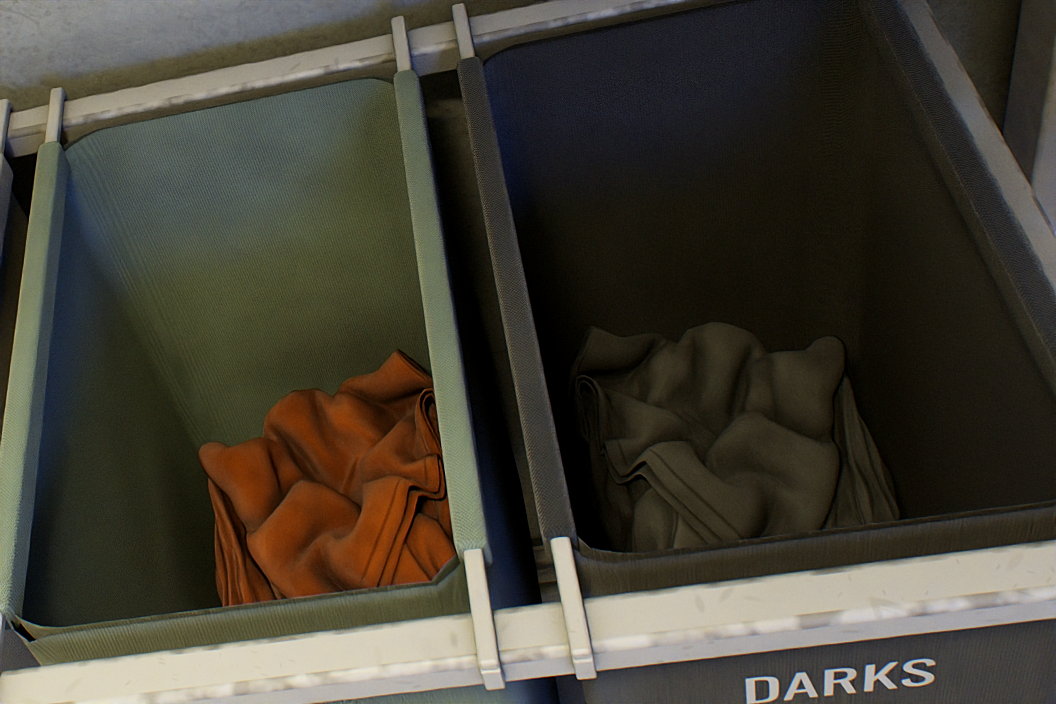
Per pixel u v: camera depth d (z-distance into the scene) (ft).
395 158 2.729
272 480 2.956
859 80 2.540
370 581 2.756
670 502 2.658
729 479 2.746
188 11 2.776
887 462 2.982
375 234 2.899
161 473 2.982
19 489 2.145
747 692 2.053
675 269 2.969
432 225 2.275
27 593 2.154
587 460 2.857
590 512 3.262
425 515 2.833
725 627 1.741
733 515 2.622
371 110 2.652
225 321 3.101
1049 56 2.541
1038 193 2.771
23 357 2.320
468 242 3.246
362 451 3.005
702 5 2.534
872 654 1.985
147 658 1.923
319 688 1.848
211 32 2.813
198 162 2.756
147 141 2.721
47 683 1.938
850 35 2.484
